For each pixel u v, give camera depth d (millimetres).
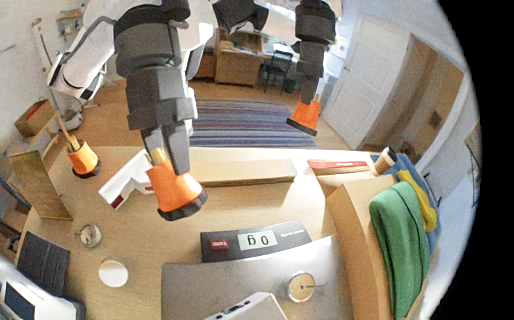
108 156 353
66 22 1334
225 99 2416
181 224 255
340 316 87
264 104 2403
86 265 182
